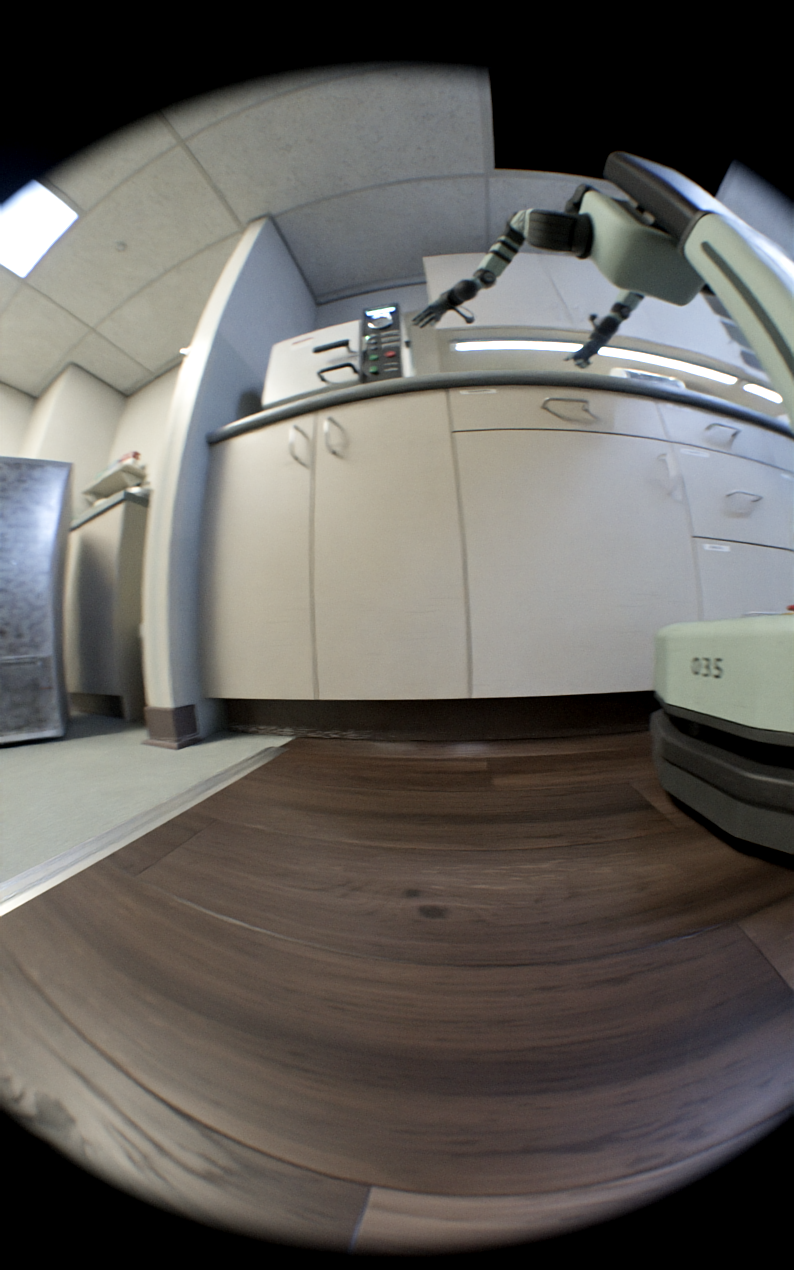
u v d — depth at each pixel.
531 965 0.155
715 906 0.146
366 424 0.657
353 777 0.538
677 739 0.293
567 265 0.700
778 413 0.712
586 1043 0.085
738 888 0.150
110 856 0.243
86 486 1.469
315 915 0.219
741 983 0.073
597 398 0.550
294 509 0.698
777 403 0.657
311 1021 0.118
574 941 0.167
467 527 0.631
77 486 1.397
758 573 0.496
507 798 0.427
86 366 1.091
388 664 0.675
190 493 0.702
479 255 0.771
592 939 0.164
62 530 0.643
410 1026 0.118
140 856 0.259
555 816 0.359
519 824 0.354
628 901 0.191
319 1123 0.052
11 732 0.493
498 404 0.598
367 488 0.664
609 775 0.450
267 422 0.699
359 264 0.981
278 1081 0.073
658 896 0.184
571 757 0.554
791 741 0.146
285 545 0.706
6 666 0.492
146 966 0.129
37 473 0.500
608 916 0.182
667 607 0.559
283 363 0.706
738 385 0.698
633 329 0.694
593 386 0.545
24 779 0.355
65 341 0.800
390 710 0.755
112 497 0.847
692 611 0.546
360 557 0.675
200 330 0.633
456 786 0.484
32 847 0.203
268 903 0.228
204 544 0.752
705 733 0.280
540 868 0.265
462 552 0.636
